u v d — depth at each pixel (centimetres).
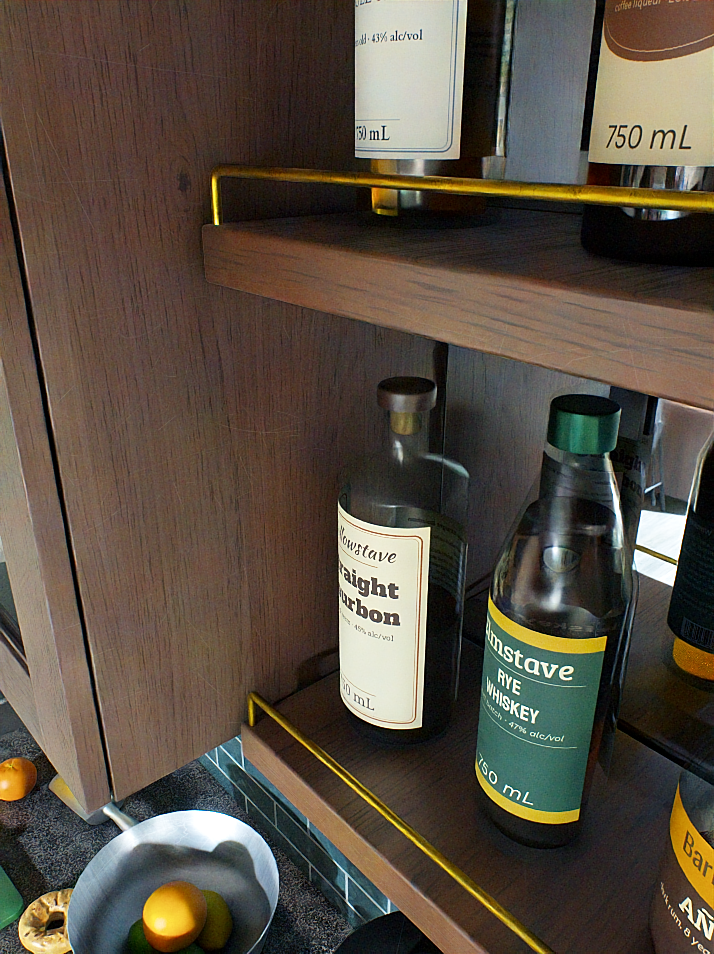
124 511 46.5
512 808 45.0
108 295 41.7
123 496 46.1
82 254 40.2
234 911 98.6
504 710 43.1
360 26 38.9
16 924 99.4
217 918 94.3
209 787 120.1
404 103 38.2
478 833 48.4
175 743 54.9
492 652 43.0
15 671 57.0
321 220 44.9
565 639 39.4
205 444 48.8
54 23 36.1
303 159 47.1
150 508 47.6
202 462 49.1
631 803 50.5
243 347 48.4
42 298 39.5
